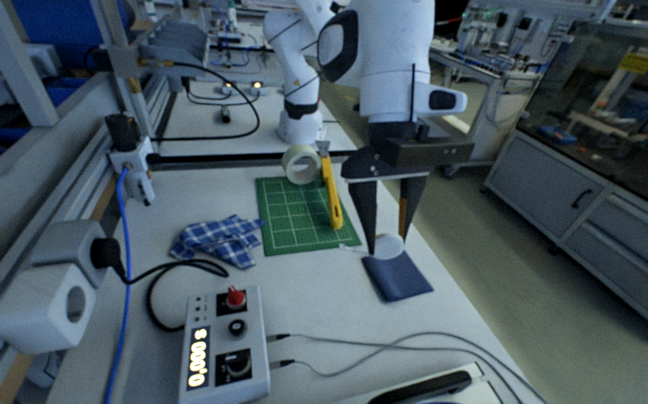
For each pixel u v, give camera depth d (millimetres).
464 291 1644
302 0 723
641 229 1520
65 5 1111
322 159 810
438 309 541
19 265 330
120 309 476
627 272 1592
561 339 1470
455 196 2420
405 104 337
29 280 290
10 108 831
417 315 527
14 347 280
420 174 423
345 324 498
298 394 407
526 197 2121
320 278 568
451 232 2044
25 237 349
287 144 1002
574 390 1277
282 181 815
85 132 585
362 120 3550
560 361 1376
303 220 694
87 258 340
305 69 890
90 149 517
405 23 315
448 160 337
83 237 340
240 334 394
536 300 1649
